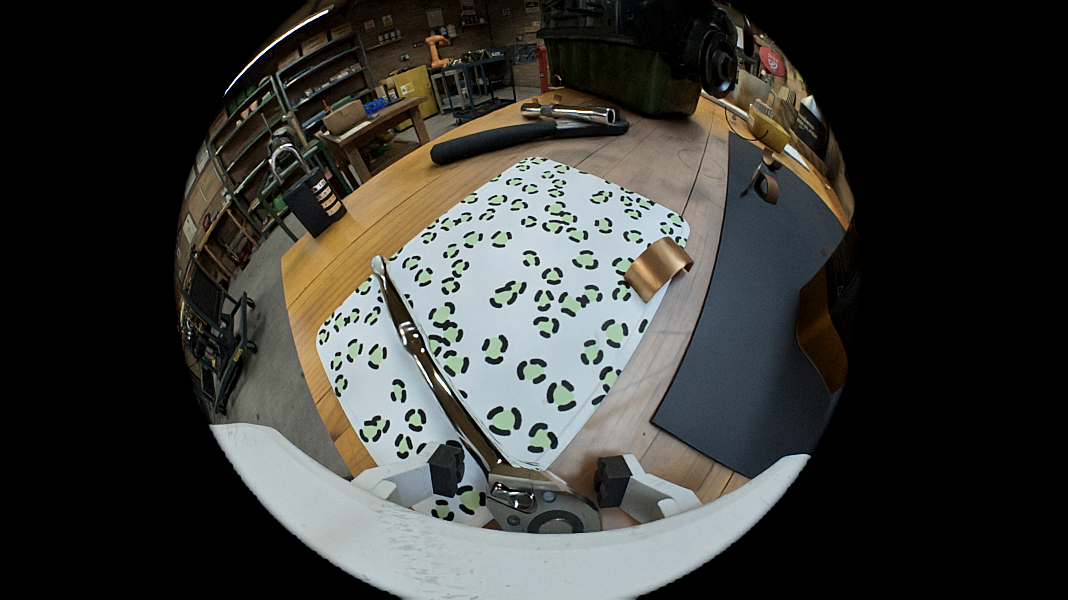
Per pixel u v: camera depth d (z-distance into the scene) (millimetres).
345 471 667
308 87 1641
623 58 239
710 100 441
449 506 73
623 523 61
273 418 770
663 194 179
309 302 153
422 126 1309
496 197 191
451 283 146
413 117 1221
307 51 1103
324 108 2046
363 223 201
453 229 174
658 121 287
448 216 184
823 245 118
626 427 90
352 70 1877
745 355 92
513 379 109
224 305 1437
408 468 58
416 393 108
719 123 311
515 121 300
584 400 100
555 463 85
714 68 158
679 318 117
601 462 70
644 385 100
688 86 238
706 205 168
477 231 170
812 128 188
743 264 126
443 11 2173
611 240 152
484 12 2613
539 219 170
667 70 208
